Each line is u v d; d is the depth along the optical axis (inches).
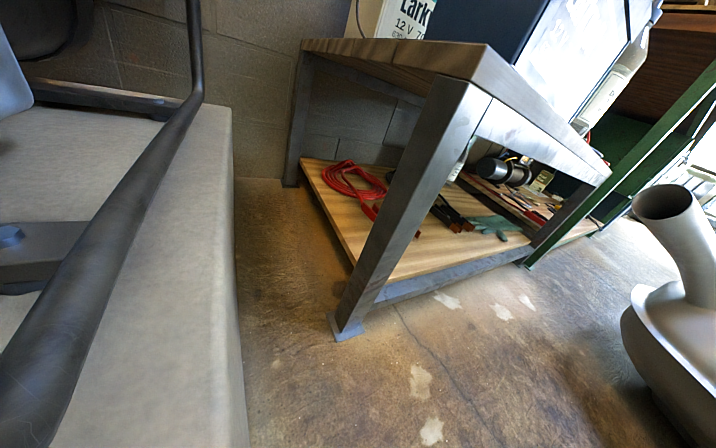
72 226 4.81
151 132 12.17
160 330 4.74
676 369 13.71
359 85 26.99
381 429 11.49
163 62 17.50
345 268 21.02
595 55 10.44
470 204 35.06
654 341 15.37
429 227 23.65
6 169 6.60
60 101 10.72
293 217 24.81
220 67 19.68
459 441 11.99
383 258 10.54
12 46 7.54
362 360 14.43
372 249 10.99
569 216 27.39
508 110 7.52
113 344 4.19
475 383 15.35
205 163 11.27
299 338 14.32
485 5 8.56
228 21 17.73
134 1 14.38
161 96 18.06
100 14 13.95
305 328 15.02
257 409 10.54
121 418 3.41
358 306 13.19
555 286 31.44
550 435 13.57
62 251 4.27
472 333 19.23
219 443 3.66
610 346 23.70
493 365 17.06
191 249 6.81
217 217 8.40
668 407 15.94
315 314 16.15
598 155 17.87
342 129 30.10
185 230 7.33
